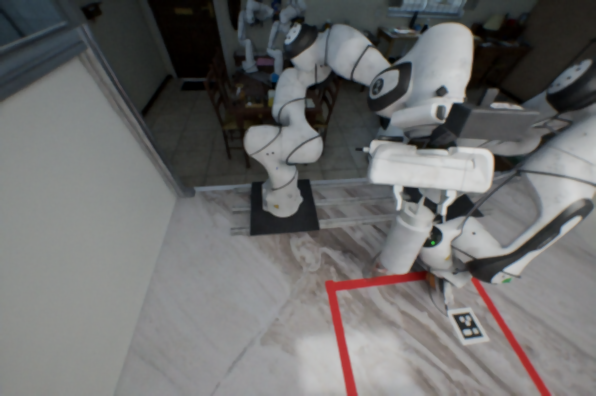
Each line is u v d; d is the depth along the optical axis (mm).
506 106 226
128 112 600
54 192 414
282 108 629
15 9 2542
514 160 1375
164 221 820
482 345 636
